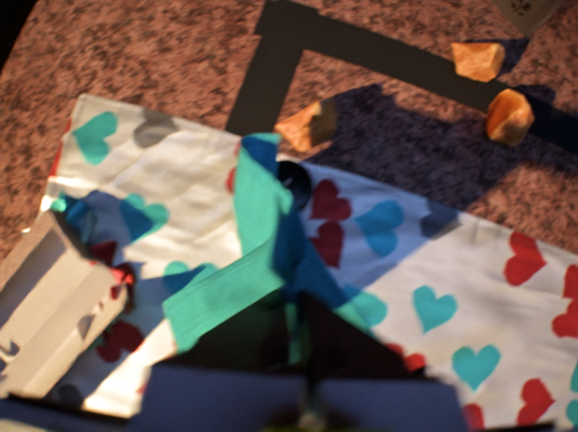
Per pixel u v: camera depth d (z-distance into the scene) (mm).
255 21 302
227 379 95
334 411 92
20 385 259
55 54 291
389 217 291
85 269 273
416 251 290
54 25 293
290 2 305
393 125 299
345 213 290
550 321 290
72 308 264
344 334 129
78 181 281
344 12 307
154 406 85
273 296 153
